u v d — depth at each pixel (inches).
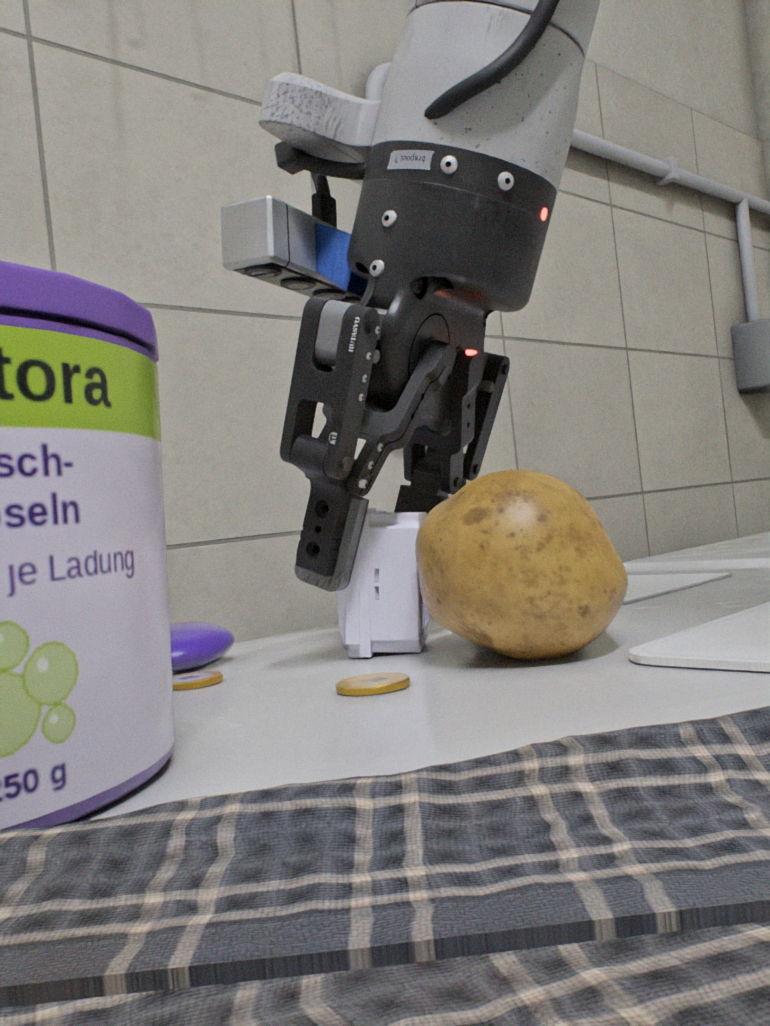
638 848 4.79
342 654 14.26
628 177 36.90
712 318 41.01
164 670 8.19
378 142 12.89
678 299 38.98
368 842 5.17
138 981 4.02
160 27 22.17
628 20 38.36
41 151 19.83
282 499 23.60
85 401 7.07
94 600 7.07
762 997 3.46
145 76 21.77
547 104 12.26
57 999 4.02
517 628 11.13
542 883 4.49
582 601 11.00
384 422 12.75
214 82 23.15
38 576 6.63
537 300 31.96
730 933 3.98
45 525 6.69
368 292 12.69
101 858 5.22
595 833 5.05
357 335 11.44
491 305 13.63
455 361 14.00
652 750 5.96
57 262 19.89
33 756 6.56
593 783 5.67
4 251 19.10
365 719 9.47
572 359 33.15
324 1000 3.79
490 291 12.65
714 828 4.95
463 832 5.24
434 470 15.44
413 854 5.01
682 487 37.95
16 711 6.47
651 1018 3.41
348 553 12.93
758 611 13.20
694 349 39.61
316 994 3.84
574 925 4.04
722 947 3.87
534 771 5.85
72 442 6.93
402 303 12.44
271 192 24.14
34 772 6.56
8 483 6.46
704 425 39.70
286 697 11.17
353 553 13.06
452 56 12.02
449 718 9.10
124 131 21.27
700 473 39.11
